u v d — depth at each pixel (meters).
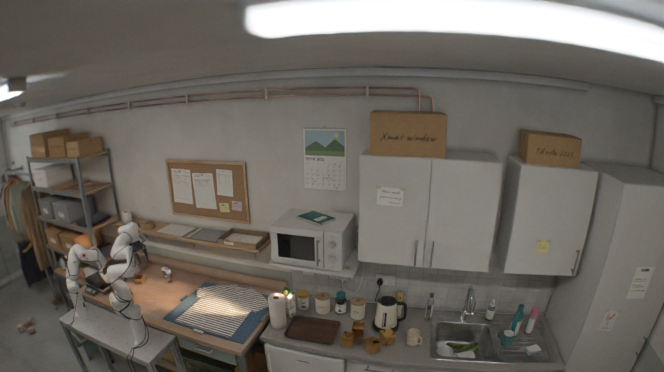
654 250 1.259
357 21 0.518
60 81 1.259
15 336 2.726
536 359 1.693
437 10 0.451
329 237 1.995
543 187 1.625
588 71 1.149
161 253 3.038
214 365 2.448
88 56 0.821
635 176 1.395
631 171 1.519
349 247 2.205
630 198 1.259
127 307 1.827
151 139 2.706
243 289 2.684
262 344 2.969
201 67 1.631
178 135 2.607
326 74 2.103
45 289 3.813
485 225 1.781
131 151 2.817
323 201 2.389
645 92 1.467
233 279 2.808
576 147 1.531
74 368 2.535
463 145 2.011
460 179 1.759
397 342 2.030
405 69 1.955
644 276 1.307
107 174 3.005
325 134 2.251
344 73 2.069
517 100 1.832
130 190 2.949
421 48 1.132
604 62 0.849
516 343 1.878
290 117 2.292
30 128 3.344
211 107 2.449
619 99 1.594
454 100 1.954
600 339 1.474
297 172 2.387
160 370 2.755
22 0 0.290
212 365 2.446
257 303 2.490
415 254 1.904
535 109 1.810
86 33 0.562
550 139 1.580
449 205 1.814
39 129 3.269
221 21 0.671
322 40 1.010
